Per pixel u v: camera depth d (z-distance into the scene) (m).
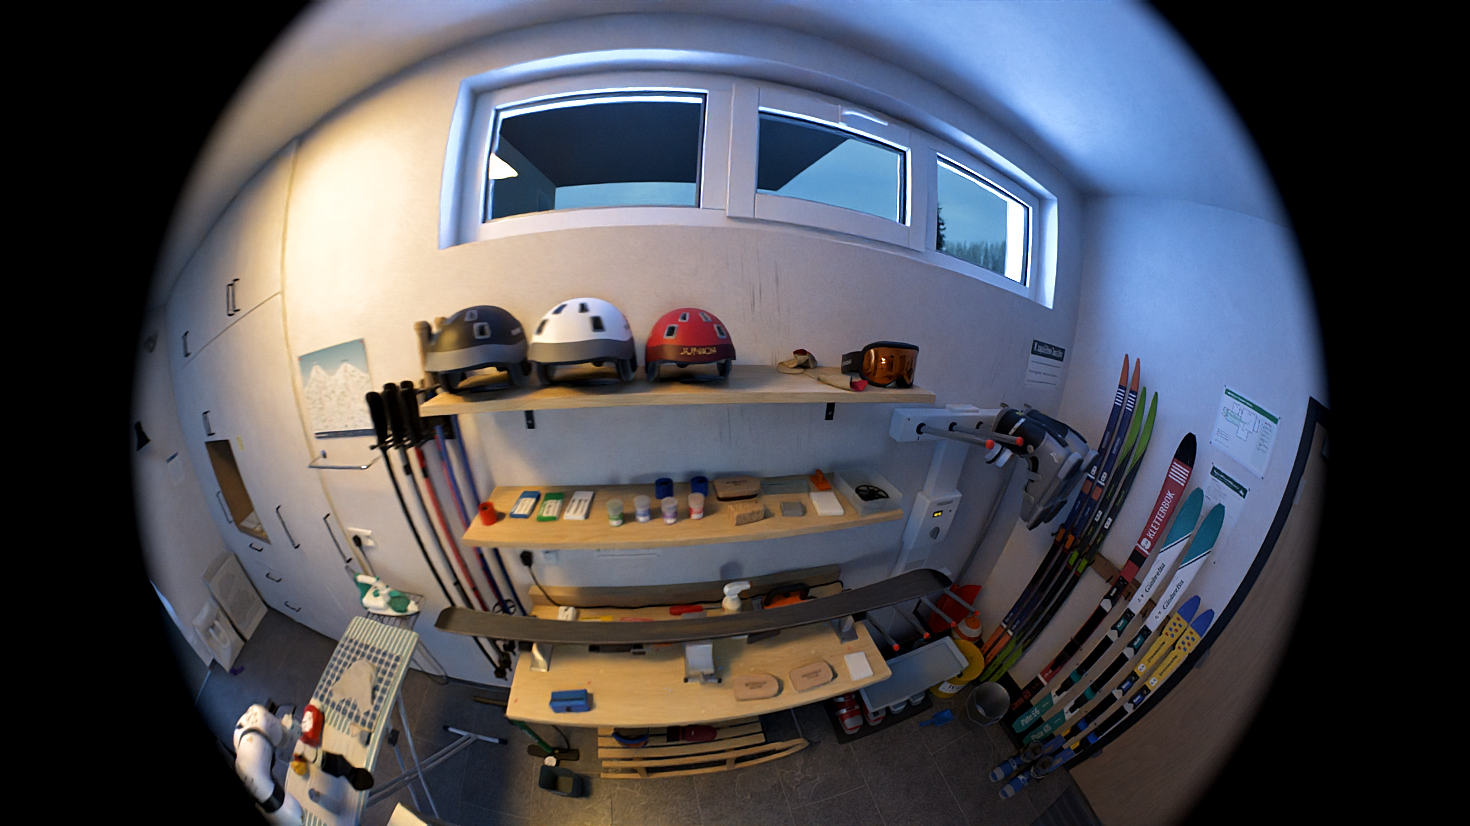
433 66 0.313
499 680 1.201
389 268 0.539
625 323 0.605
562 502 0.802
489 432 0.775
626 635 0.772
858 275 0.801
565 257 0.662
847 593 0.933
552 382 0.615
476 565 0.921
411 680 1.054
